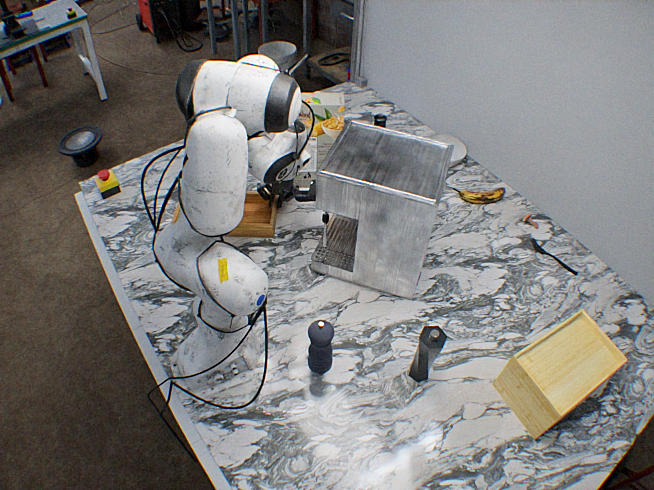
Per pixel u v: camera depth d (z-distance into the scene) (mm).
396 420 1016
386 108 1882
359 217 1082
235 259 825
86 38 3139
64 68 4074
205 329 953
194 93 728
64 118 3433
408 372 1099
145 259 1314
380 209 1041
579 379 943
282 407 1033
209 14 3832
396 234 1079
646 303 1237
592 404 1028
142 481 1678
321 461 950
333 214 1380
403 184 1020
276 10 4774
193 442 969
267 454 957
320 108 1308
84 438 1777
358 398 1052
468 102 1563
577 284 1286
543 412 917
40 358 2018
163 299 1223
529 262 1341
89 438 1779
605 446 950
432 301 1241
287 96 726
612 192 1221
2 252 2461
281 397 1050
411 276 1165
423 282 1284
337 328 1180
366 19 1798
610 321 1196
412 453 963
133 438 1800
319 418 1017
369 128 1163
